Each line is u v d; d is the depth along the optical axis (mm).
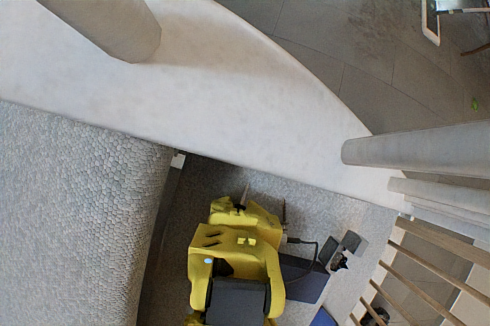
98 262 98
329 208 279
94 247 96
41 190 94
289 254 283
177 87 66
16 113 92
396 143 75
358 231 468
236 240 153
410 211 396
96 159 93
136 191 104
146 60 58
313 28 802
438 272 322
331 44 805
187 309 292
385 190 213
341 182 140
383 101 813
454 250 300
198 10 62
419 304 863
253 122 86
